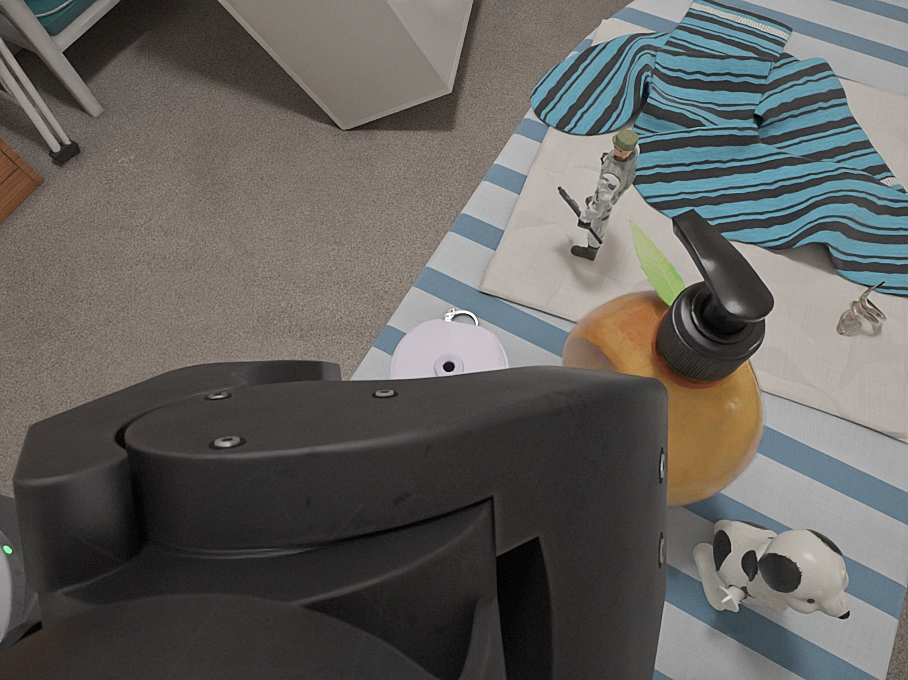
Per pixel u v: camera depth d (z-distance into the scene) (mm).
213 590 65
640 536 118
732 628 305
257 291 1383
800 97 427
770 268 390
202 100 1640
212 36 1744
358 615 65
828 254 392
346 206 1475
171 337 1341
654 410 124
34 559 65
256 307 1366
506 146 442
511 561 102
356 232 1442
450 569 73
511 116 1579
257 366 137
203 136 1585
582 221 349
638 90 429
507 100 1603
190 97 1646
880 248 390
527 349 373
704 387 235
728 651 301
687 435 242
